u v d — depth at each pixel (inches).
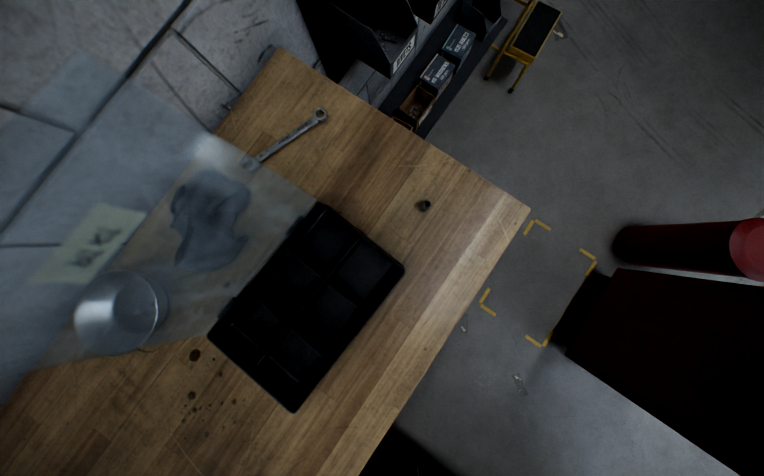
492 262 12.12
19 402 11.99
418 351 11.81
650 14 50.88
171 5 9.00
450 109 49.89
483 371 45.08
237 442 11.60
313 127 12.97
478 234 12.27
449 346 45.62
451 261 12.17
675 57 49.89
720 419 22.41
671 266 38.67
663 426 43.57
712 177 47.48
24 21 6.64
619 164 48.10
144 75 9.53
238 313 11.89
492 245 12.20
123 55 8.69
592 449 43.47
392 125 12.89
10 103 7.23
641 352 30.98
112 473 11.59
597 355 35.55
